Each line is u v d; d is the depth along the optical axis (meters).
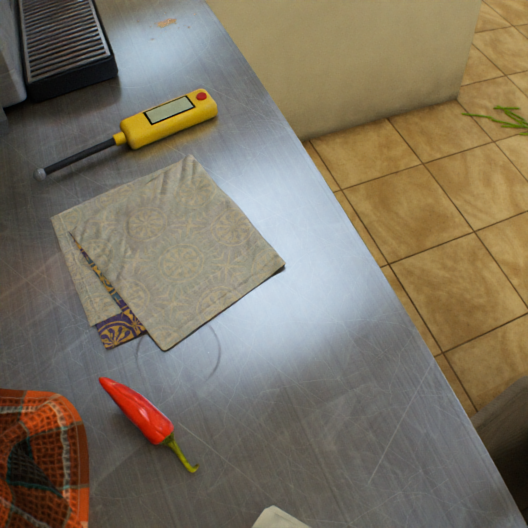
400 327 0.483
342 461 0.420
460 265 1.586
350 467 0.417
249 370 0.466
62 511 0.383
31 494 0.385
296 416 0.442
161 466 0.422
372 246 1.632
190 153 0.608
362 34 1.598
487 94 2.013
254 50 1.508
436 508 0.395
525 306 1.502
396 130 1.902
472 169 1.794
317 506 0.402
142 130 0.601
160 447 0.431
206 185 0.570
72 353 0.479
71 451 0.426
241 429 0.438
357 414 0.441
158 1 0.799
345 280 0.512
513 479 0.698
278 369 0.466
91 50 0.672
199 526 0.395
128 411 0.420
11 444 0.395
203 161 0.601
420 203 1.718
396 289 1.549
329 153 1.846
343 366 0.465
